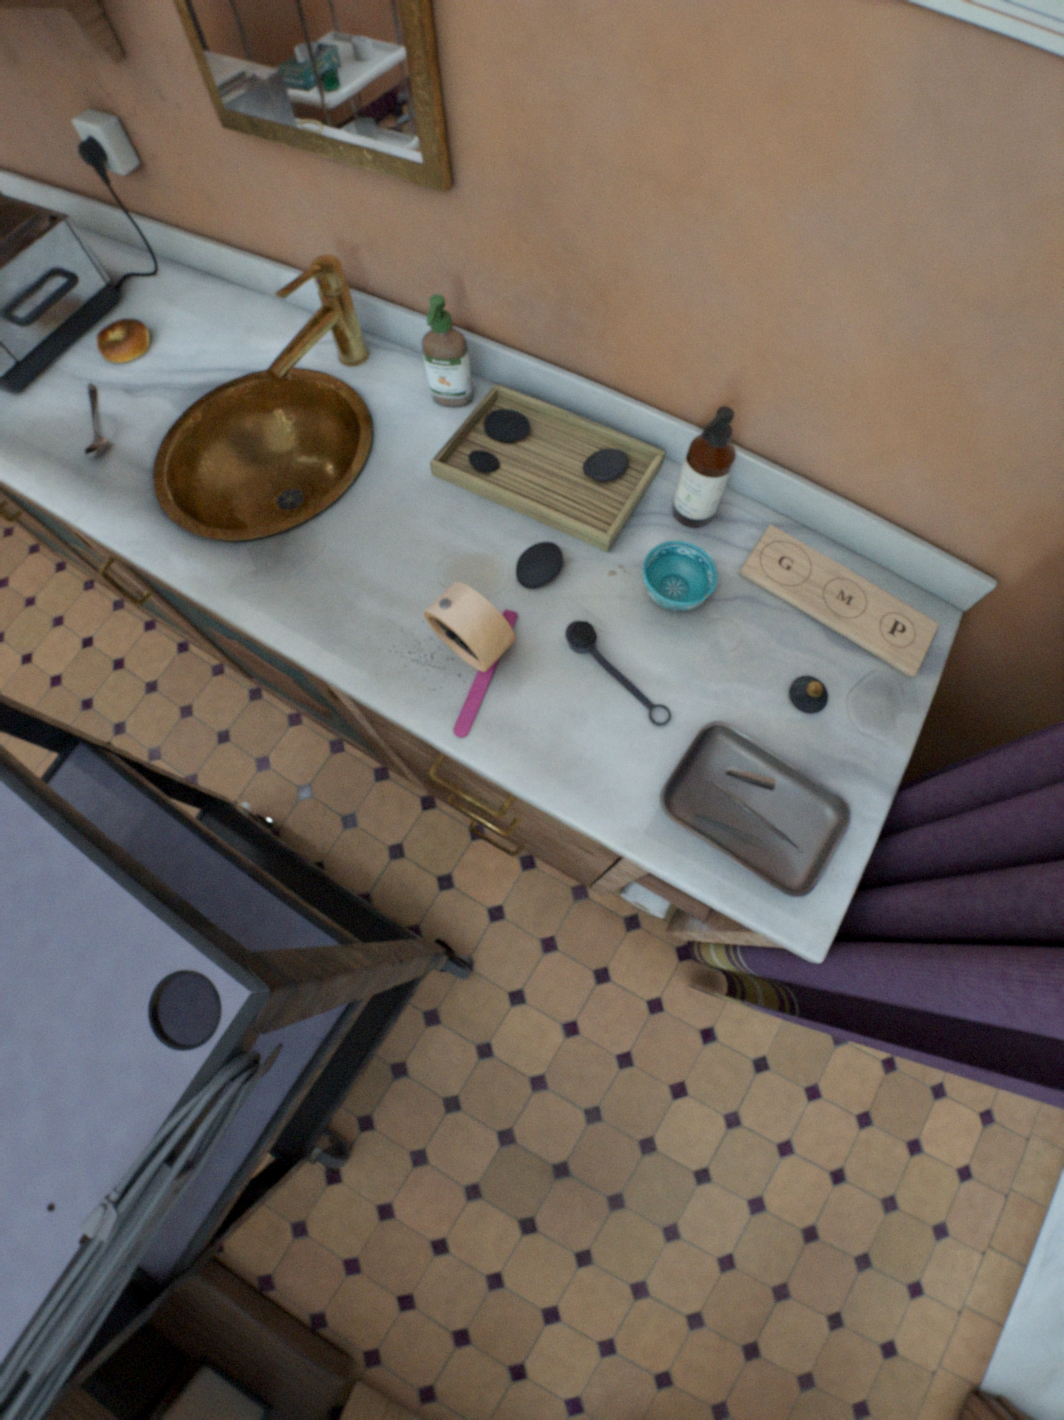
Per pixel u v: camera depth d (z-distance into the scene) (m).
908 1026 0.704
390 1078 1.401
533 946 1.504
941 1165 1.345
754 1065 1.421
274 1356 1.124
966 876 0.562
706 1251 1.291
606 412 0.859
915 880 0.755
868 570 0.828
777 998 1.143
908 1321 1.237
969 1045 0.593
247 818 1.386
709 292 0.635
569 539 0.832
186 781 1.250
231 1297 1.166
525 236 0.684
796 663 0.782
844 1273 1.272
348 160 0.675
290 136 0.679
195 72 0.673
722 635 0.792
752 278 0.596
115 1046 0.473
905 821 0.776
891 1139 1.365
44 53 0.744
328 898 1.341
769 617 0.801
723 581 0.816
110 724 1.659
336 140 0.657
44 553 1.835
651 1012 1.459
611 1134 1.371
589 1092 1.401
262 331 0.959
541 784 0.729
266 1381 1.108
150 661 1.720
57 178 0.986
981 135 0.400
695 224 0.576
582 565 0.819
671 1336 1.231
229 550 0.822
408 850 1.570
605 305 0.718
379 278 0.856
